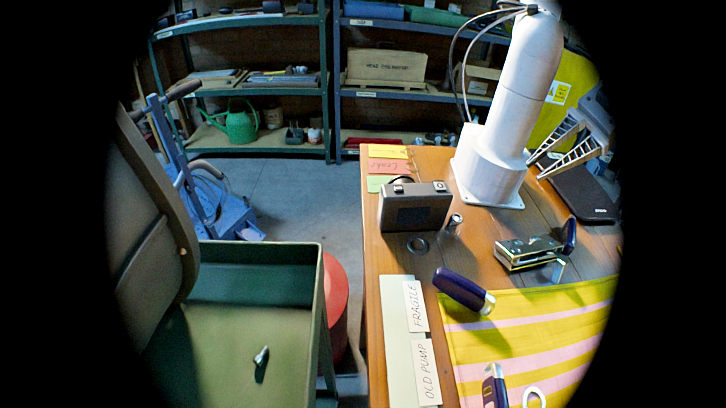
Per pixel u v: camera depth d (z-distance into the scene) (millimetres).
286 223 1396
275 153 1874
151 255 150
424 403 220
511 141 370
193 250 186
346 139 1837
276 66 1759
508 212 419
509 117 353
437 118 2077
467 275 328
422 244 360
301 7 1278
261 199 1518
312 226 1392
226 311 251
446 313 288
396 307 288
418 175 476
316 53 1721
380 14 1245
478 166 407
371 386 233
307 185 1636
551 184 490
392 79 1498
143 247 137
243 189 1572
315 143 1746
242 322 245
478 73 1436
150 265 149
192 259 191
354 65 1434
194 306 250
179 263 187
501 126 368
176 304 241
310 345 201
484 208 423
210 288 267
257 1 1479
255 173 1692
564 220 414
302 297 270
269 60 1729
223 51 1655
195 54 1641
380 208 352
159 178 143
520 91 326
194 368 208
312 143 1746
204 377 204
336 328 709
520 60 308
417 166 497
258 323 246
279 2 1199
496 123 375
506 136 369
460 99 1535
